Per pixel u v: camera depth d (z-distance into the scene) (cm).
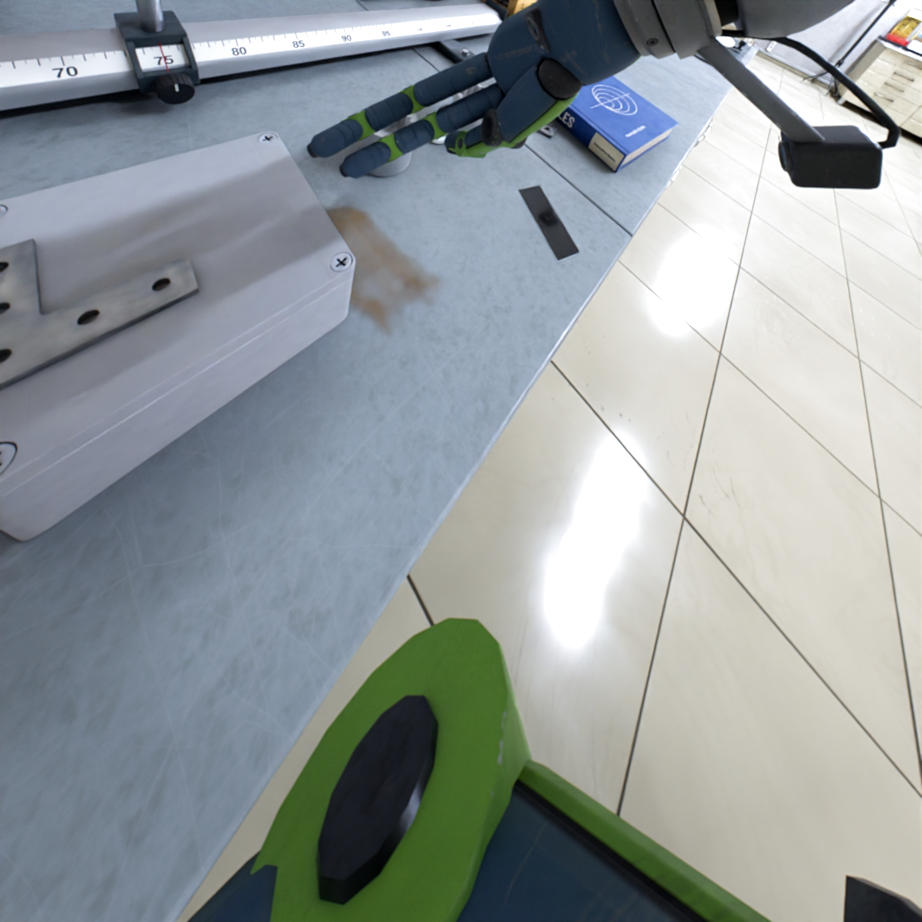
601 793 52.4
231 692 11.7
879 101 405.5
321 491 15.7
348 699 52.2
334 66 41.3
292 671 12.3
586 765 53.8
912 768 62.7
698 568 74.5
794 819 55.5
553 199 34.9
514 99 17.6
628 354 106.2
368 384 19.2
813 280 158.8
